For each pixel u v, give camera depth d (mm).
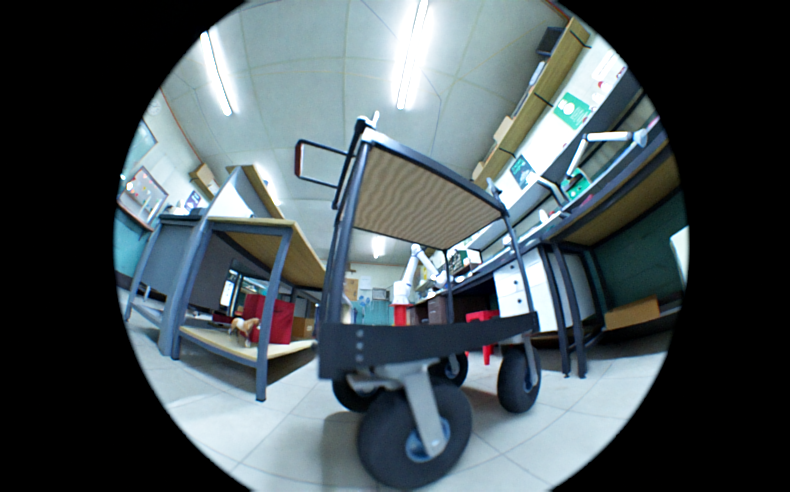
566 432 148
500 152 1670
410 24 790
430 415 199
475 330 323
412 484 119
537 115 1156
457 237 957
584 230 604
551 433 172
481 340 320
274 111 1435
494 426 297
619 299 527
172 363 221
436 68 1196
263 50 742
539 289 718
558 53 537
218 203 662
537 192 1249
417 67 1196
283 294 2567
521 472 101
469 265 2346
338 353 190
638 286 408
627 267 503
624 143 433
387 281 5801
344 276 253
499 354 1268
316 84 1273
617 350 371
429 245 1048
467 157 2247
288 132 1752
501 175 1906
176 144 994
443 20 728
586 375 351
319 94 1387
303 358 1147
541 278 716
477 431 294
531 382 381
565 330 524
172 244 484
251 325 555
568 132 886
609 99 355
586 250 760
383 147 460
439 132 1920
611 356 361
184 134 1068
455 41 908
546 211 1249
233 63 708
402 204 705
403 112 1688
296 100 1389
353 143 529
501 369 401
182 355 324
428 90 1431
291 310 912
